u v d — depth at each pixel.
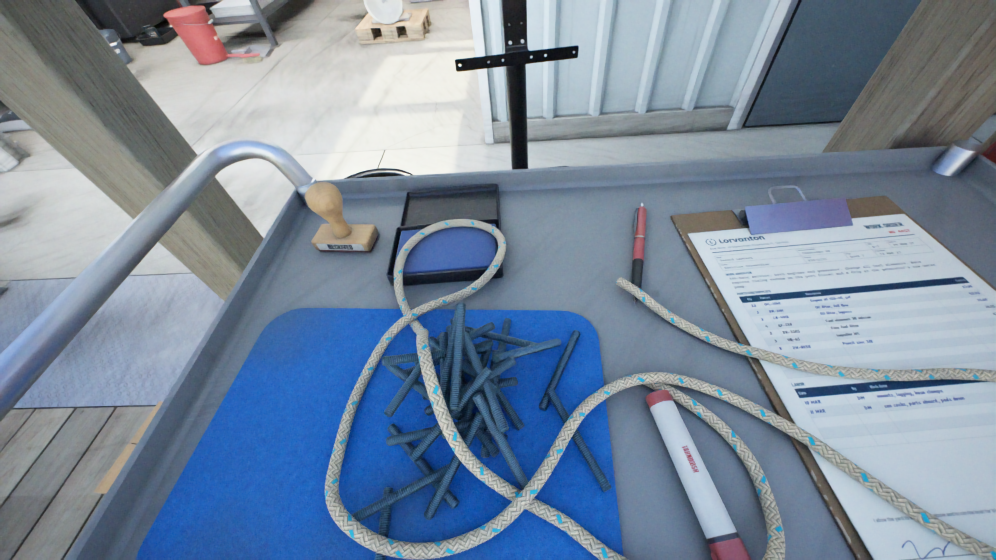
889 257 0.335
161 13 4.157
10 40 0.355
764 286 0.323
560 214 0.409
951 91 0.389
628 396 0.273
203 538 0.229
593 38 1.751
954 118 0.411
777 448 0.244
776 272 0.332
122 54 3.438
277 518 0.233
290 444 0.262
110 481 0.709
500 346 0.295
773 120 2.034
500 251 0.343
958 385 0.257
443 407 0.216
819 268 0.332
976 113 0.407
